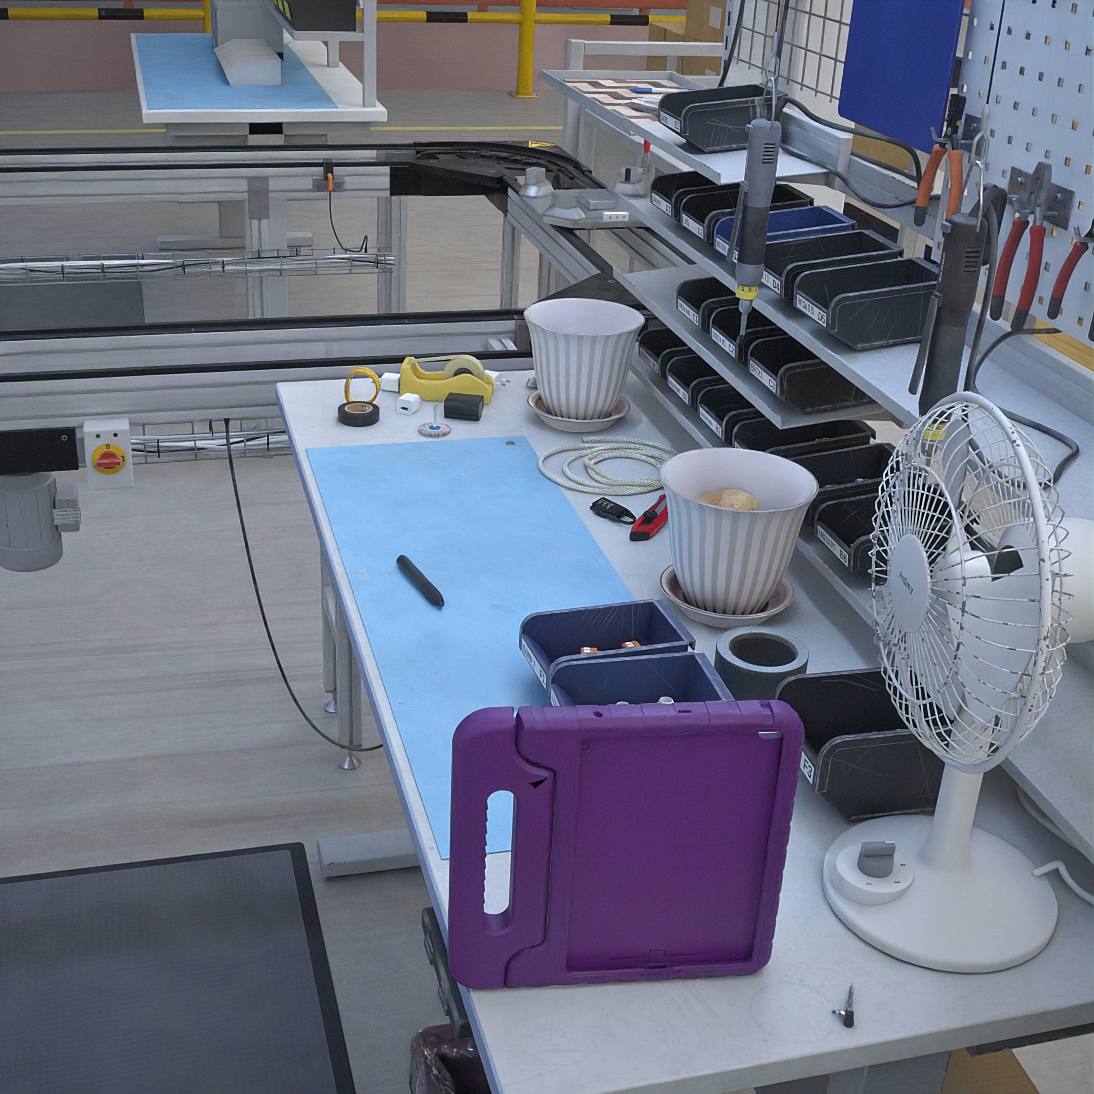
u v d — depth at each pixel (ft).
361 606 5.870
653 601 5.493
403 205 14.291
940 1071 4.424
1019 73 5.328
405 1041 7.984
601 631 5.480
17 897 8.824
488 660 5.541
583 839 3.833
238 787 9.991
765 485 6.031
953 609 3.876
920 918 4.210
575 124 15.802
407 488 6.916
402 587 6.030
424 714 5.188
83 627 11.819
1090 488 4.647
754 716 3.687
